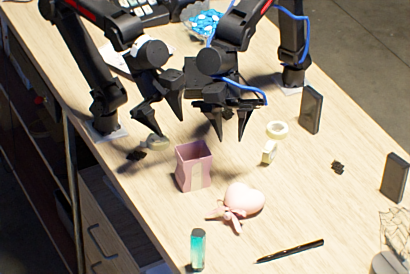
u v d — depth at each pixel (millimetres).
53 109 2576
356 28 4409
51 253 3264
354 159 2267
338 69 4150
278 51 2376
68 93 2429
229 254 2020
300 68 2400
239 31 1990
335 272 1988
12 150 3476
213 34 2039
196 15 2634
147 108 2047
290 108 2410
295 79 2440
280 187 2184
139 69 2045
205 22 2590
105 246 2587
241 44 2008
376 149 2298
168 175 2204
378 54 4252
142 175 2201
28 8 2735
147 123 2095
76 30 2197
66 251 3101
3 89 3132
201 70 1982
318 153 2280
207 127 2342
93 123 2310
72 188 2669
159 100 2091
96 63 2209
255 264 2000
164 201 2137
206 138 2310
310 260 2012
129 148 2272
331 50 4261
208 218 2101
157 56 2001
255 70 2531
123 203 2516
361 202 2154
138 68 2040
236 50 2014
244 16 2027
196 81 2423
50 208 3252
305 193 2172
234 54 2027
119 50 2039
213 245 2038
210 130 2333
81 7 2096
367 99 3991
